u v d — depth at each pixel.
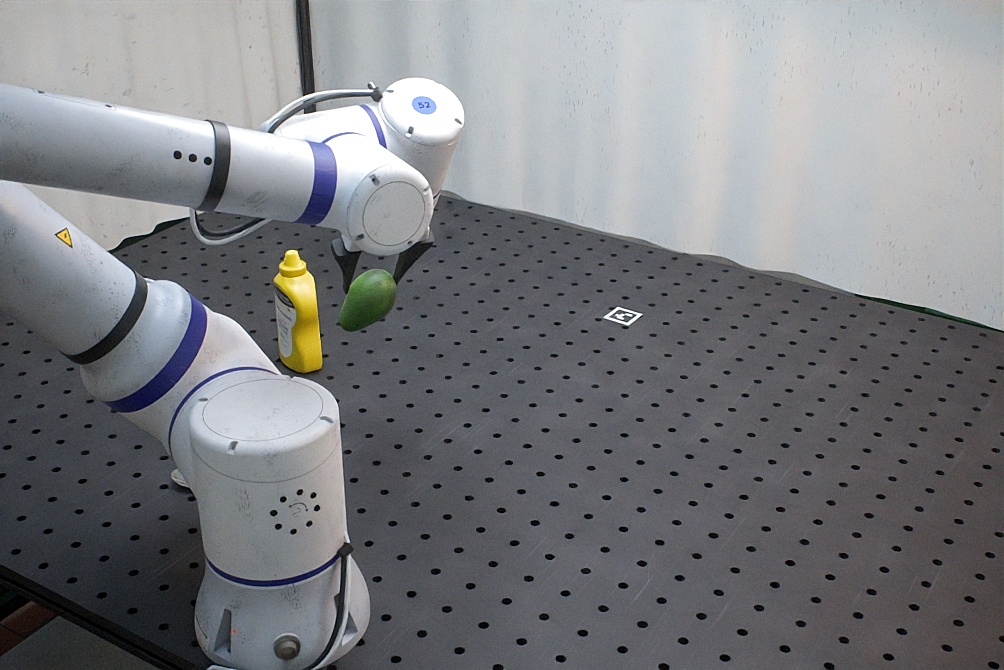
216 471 1.280
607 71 2.322
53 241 1.289
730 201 2.306
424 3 2.481
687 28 2.199
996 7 1.920
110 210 2.350
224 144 1.203
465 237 2.437
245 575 1.333
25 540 1.583
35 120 1.102
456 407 1.875
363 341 2.057
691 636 1.433
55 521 1.618
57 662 2.350
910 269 2.162
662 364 1.995
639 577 1.526
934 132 2.045
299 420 1.305
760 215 2.267
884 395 1.914
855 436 1.810
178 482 1.678
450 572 1.532
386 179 1.268
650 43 2.258
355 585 1.423
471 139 2.542
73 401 1.883
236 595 1.351
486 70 2.459
